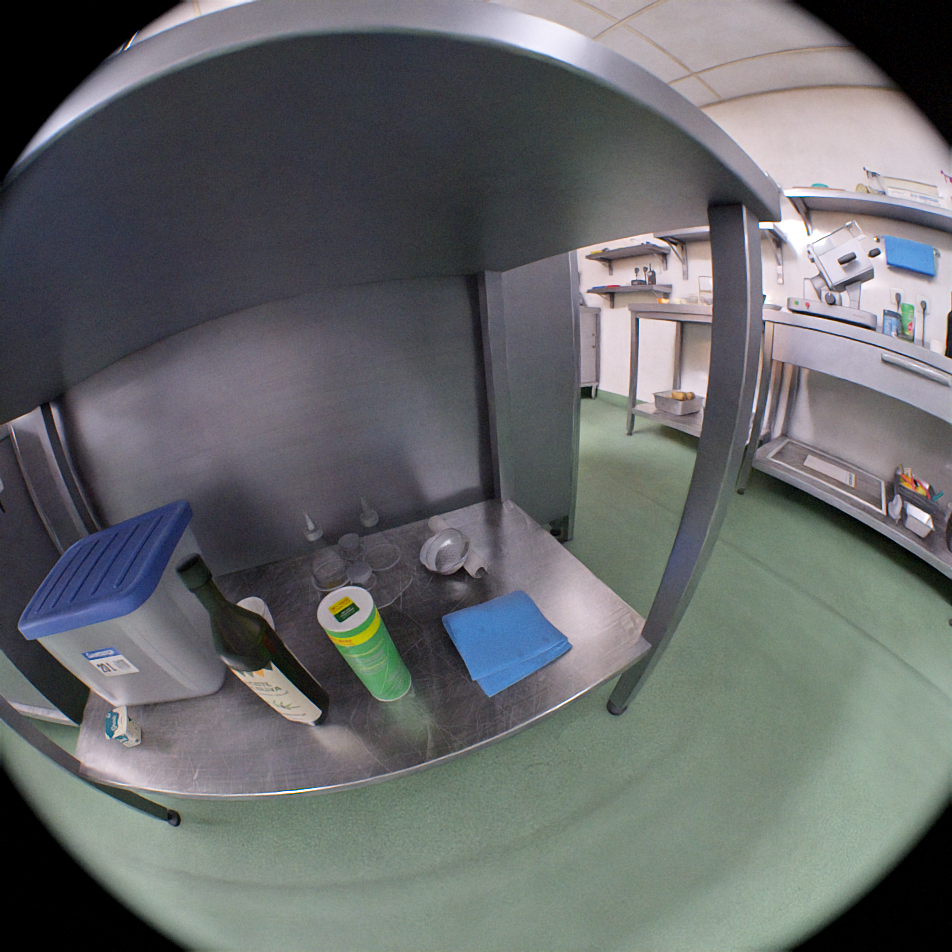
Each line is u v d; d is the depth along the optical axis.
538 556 0.621
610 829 0.299
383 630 0.326
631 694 0.473
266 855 0.192
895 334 0.408
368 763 0.268
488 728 0.319
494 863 0.264
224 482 0.553
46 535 0.276
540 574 0.575
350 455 0.670
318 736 0.292
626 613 0.466
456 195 0.200
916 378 0.352
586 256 2.162
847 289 0.537
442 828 0.333
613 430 2.121
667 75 0.586
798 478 0.942
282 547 0.670
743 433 0.246
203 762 0.199
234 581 0.563
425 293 0.599
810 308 0.703
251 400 0.526
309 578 0.586
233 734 0.259
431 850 0.288
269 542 0.650
